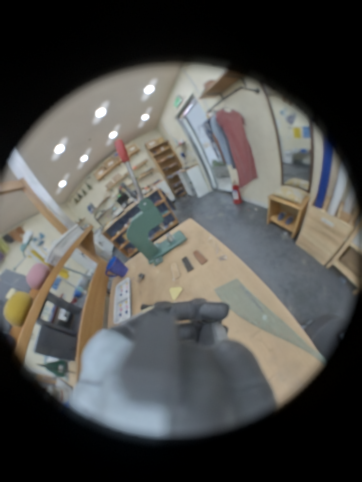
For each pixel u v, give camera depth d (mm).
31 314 63
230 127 544
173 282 339
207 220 1803
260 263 879
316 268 447
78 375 90
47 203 271
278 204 934
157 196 1819
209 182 2402
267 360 87
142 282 413
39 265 136
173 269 373
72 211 2636
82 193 2513
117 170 2559
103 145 1452
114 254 3098
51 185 1106
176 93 589
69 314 384
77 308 312
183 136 1618
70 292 1538
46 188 1015
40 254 415
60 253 212
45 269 149
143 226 372
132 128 1457
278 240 878
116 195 2832
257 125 449
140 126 1535
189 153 2022
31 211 954
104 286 432
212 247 352
